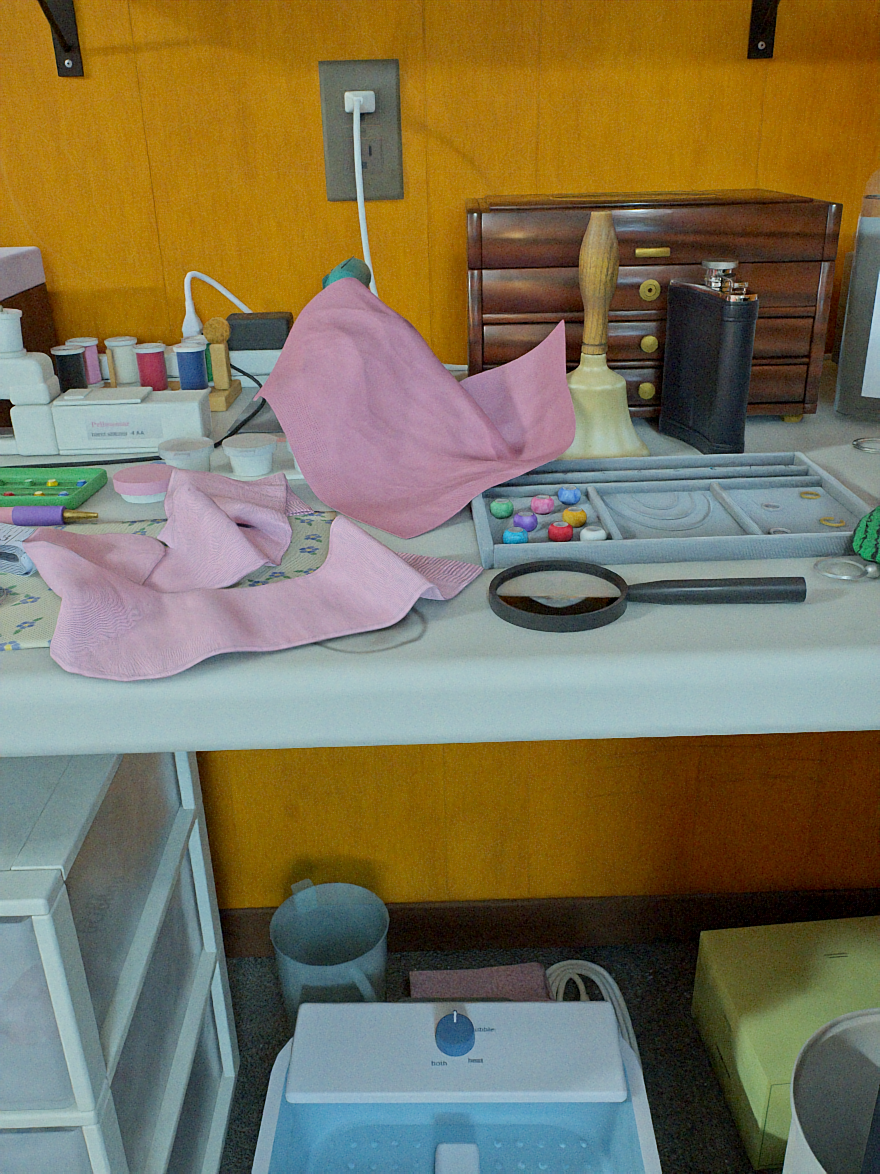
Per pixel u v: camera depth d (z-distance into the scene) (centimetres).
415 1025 97.9
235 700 43.6
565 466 65.8
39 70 88.6
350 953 128.8
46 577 49.4
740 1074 103.5
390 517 60.1
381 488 64.2
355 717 44.0
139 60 88.4
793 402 76.6
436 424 68.3
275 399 65.2
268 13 87.1
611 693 43.8
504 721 44.3
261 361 91.6
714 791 121.1
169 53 88.2
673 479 63.7
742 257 71.9
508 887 126.4
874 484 63.8
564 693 43.7
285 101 89.9
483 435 69.2
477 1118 103.2
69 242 94.4
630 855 124.7
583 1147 100.2
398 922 126.9
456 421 68.9
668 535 55.3
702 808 122.0
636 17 87.8
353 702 43.7
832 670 43.7
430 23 87.7
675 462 65.9
